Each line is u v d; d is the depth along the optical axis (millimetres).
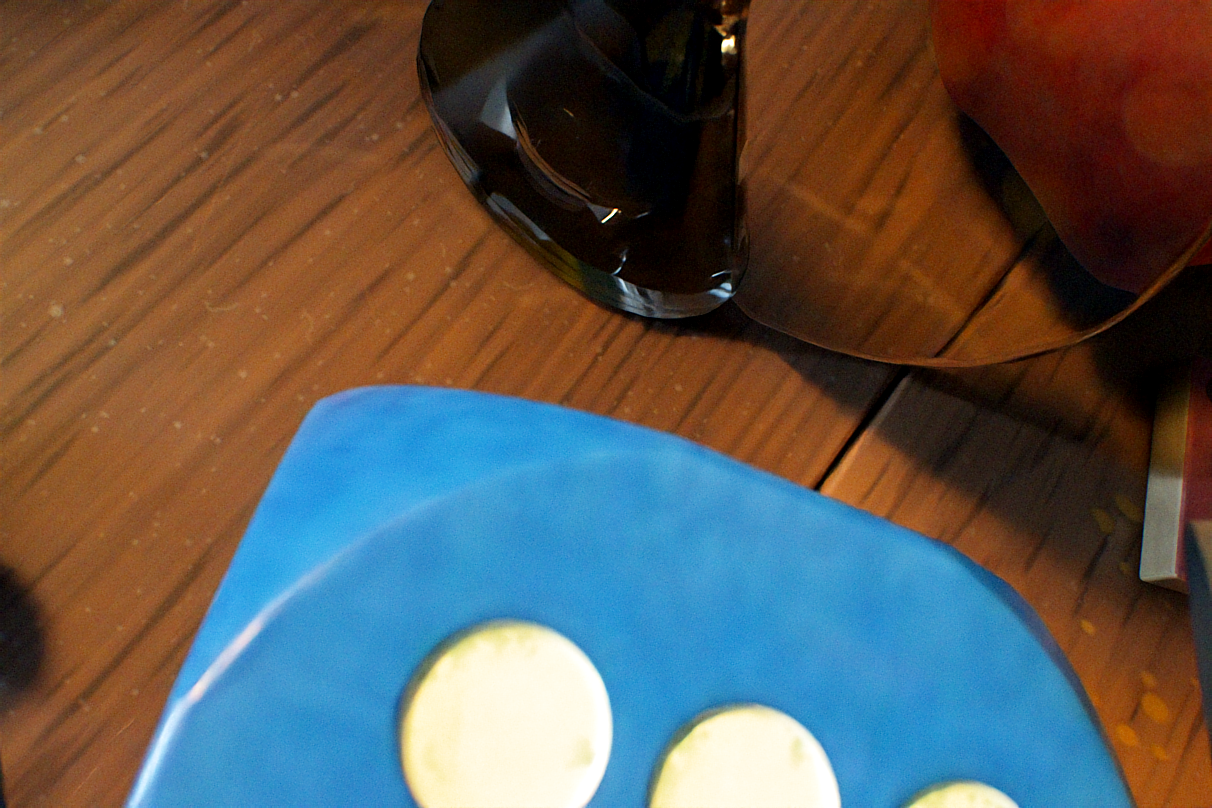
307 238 179
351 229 182
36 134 171
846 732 92
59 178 171
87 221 170
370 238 182
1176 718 206
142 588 162
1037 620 106
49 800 153
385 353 179
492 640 87
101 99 175
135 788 78
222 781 78
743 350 197
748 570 93
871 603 95
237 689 80
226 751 79
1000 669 97
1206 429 208
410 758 83
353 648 83
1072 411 214
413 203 186
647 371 191
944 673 96
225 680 80
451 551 86
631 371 190
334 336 177
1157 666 207
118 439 165
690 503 93
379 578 84
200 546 165
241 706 80
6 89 171
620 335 191
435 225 186
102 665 158
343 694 82
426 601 85
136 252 171
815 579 94
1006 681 97
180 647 162
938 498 202
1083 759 98
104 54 176
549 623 87
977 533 203
